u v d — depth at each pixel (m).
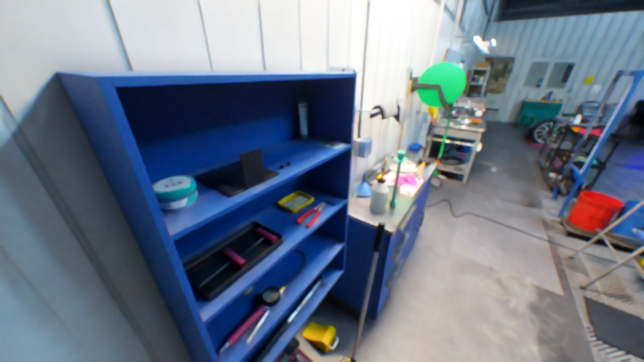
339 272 1.209
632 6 12.331
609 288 1.871
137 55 0.492
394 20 1.498
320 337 1.422
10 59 0.366
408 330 1.546
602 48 6.076
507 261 2.119
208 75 0.387
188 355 0.820
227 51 0.649
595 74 6.303
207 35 0.595
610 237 2.299
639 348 1.459
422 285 1.870
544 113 6.873
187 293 0.466
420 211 1.967
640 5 12.168
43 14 0.380
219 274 0.636
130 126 0.507
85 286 0.522
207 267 0.657
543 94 7.034
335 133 0.929
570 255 2.172
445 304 1.722
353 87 0.812
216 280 0.618
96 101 0.318
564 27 6.310
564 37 6.385
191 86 0.588
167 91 0.548
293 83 0.884
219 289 0.575
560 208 2.955
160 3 0.500
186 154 0.623
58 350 0.512
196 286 0.575
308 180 1.125
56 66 0.406
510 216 2.775
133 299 0.615
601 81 6.286
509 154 4.838
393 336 1.510
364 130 1.564
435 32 2.391
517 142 5.661
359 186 1.469
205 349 0.563
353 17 1.110
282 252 0.720
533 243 2.346
